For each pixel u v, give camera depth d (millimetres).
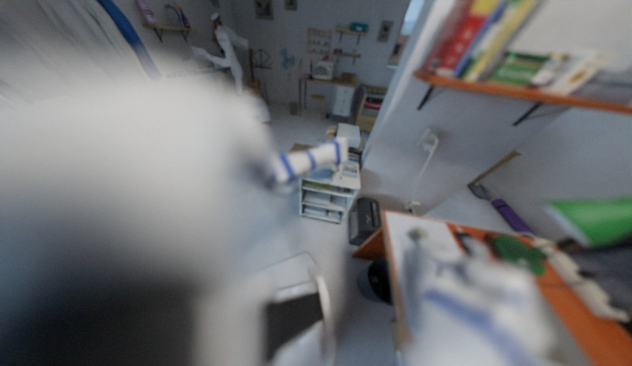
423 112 707
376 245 907
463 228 622
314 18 2395
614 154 1076
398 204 1284
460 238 576
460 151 817
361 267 1127
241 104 147
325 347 590
